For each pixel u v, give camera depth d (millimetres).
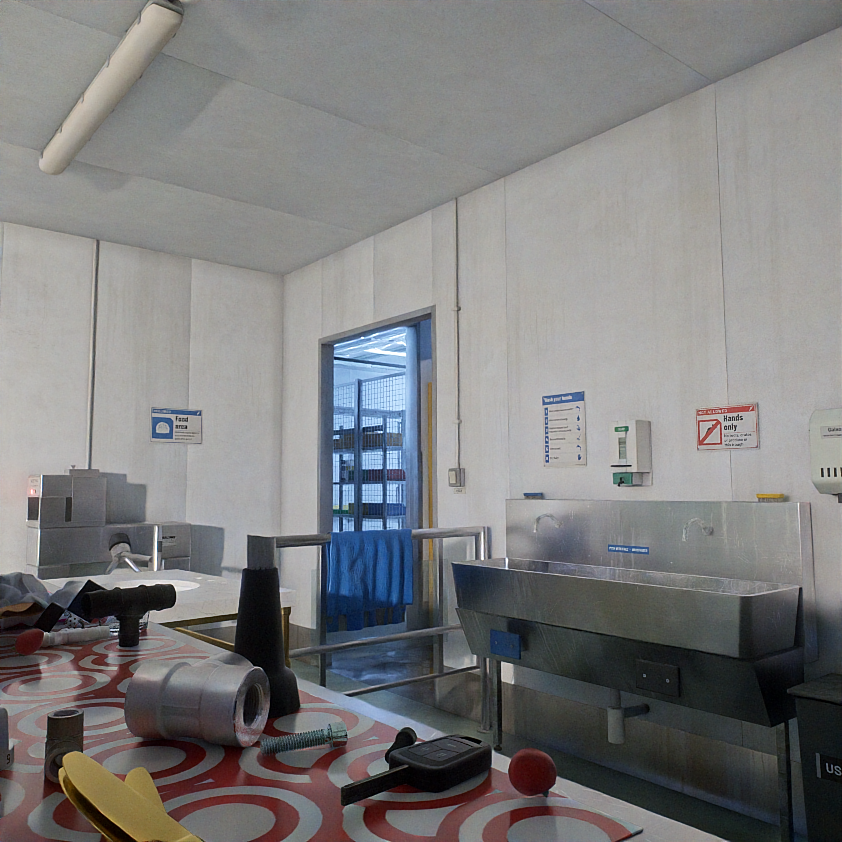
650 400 3161
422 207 4334
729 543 2762
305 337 5418
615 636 2738
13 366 4512
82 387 4750
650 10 2549
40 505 4254
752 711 2399
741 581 2705
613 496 3280
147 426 4990
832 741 2213
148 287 5063
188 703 453
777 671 2419
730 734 2815
